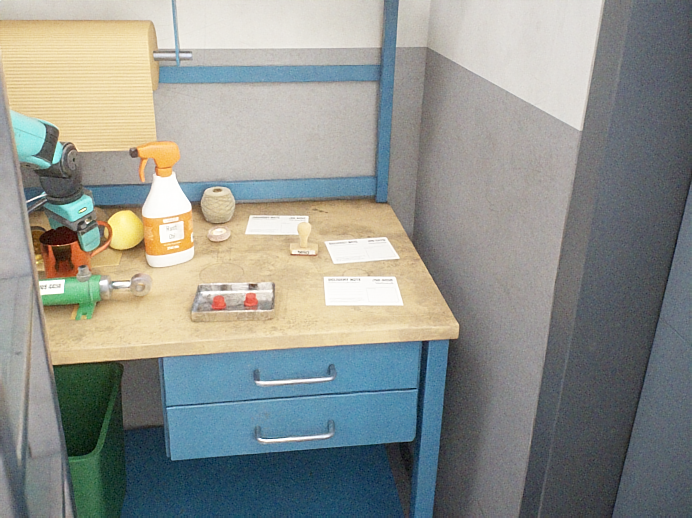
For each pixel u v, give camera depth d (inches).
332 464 67.31
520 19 40.81
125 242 53.20
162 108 60.66
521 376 42.44
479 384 50.34
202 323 44.19
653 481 36.87
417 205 66.48
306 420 47.22
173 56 52.38
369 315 45.28
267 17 58.75
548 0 37.06
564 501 40.60
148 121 51.48
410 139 64.77
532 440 41.30
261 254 53.89
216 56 59.48
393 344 45.71
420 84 62.79
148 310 45.72
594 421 38.44
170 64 59.27
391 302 46.79
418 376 47.96
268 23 58.95
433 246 61.26
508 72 42.81
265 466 66.97
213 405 45.77
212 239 55.43
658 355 36.06
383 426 48.27
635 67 30.56
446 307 46.45
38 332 28.97
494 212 45.90
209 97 60.79
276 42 59.66
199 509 61.88
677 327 34.37
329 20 59.50
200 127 61.75
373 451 69.07
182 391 45.01
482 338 49.27
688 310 33.46
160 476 65.62
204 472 66.16
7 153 25.88
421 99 63.36
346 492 63.95
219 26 58.54
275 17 58.83
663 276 35.18
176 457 47.03
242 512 61.61
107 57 49.41
